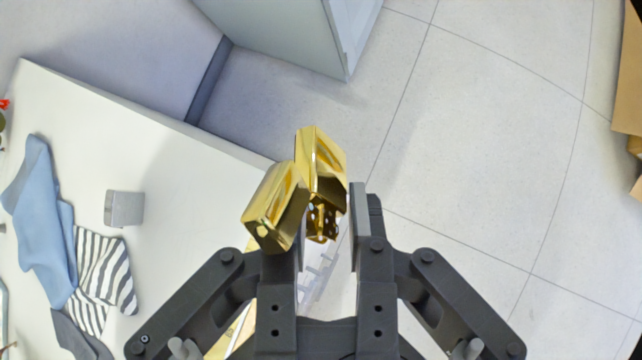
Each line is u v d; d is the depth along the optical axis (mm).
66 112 413
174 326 106
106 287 370
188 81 1060
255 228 119
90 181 396
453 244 1029
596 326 896
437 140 1054
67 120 412
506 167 1009
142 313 373
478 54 1040
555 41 984
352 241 147
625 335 860
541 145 988
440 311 130
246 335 348
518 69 1012
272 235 119
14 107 449
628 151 904
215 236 359
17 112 445
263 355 92
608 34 933
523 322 965
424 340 1026
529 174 992
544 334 944
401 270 130
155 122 380
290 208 129
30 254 366
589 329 902
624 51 866
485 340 97
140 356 95
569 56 971
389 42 1096
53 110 421
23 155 433
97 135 397
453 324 110
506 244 996
